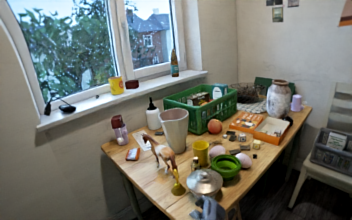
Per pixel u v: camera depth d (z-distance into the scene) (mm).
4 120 700
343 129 1254
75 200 1042
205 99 1320
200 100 1288
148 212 1456
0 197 757
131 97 1107
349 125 1213
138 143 1045
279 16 1336
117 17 1082
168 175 783
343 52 1098
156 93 1271
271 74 1606
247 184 685
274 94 1067
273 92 1070
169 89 1337
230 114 1231
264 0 1371
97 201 1157
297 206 1305
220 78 1698
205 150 763
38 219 897
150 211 1465
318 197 1337
